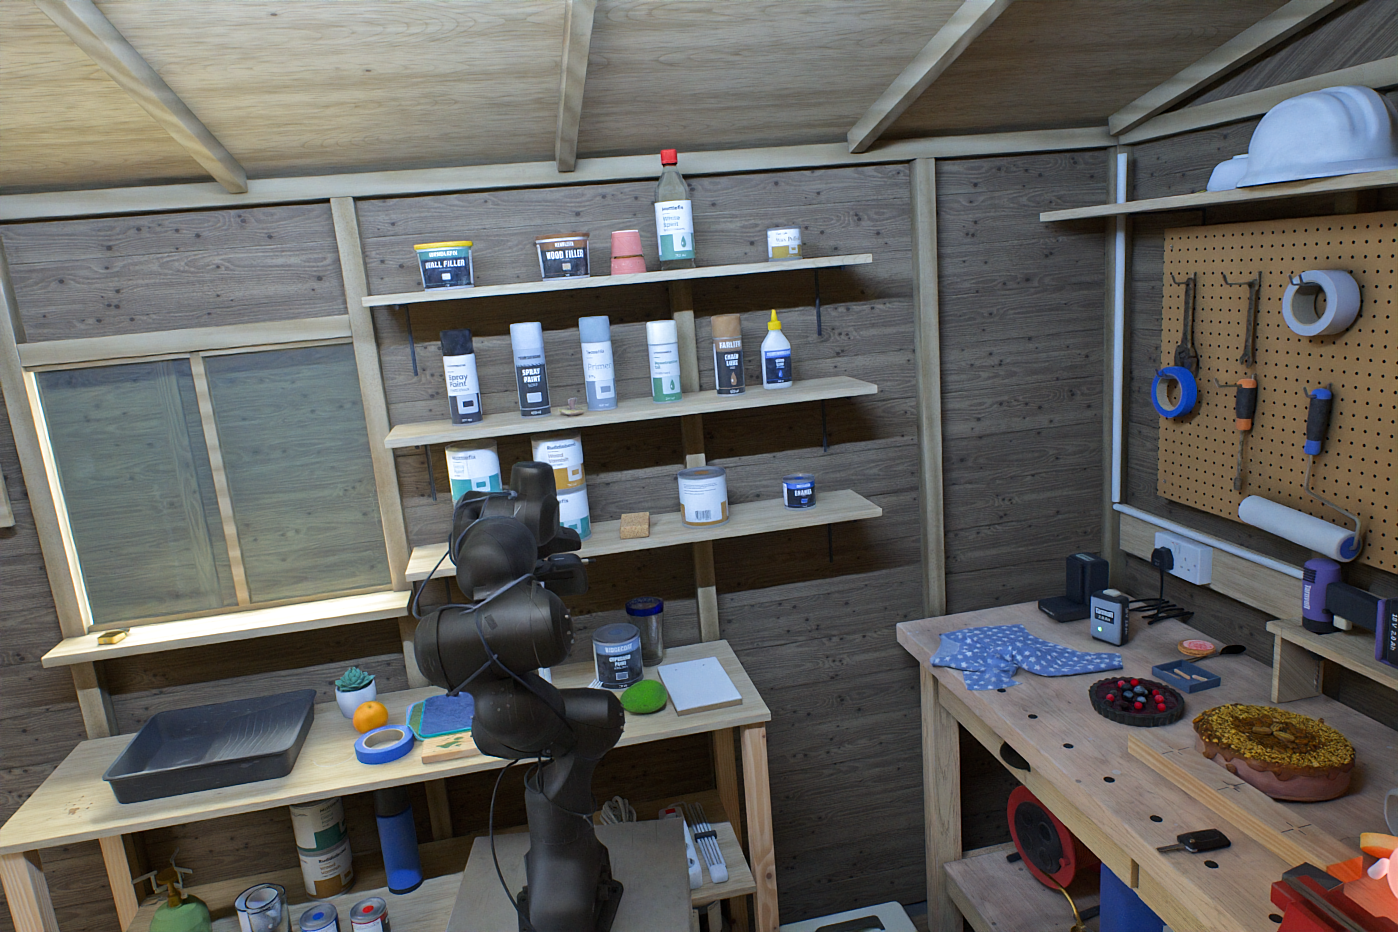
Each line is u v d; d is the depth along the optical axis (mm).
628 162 2000
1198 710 1792
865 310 2219
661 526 2068
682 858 1692
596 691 1533
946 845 2369
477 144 1868
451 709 1997
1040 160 2231
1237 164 1682
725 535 2002
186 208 1871
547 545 1725
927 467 2284
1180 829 1444
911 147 2117
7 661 1995
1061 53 1771
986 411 2335
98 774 1863
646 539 1978
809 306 2190
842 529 2321
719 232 2114
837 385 2044
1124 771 1611
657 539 1974
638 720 1898
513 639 1230
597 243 2065
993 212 2234
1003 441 2361
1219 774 1515
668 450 2192
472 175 1944
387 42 1408
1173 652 2043
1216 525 2110
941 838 2361
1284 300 1697
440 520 2119
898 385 2274
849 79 1770
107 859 2033
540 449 1947
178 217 1891
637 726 1873
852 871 2530
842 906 2547
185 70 1418
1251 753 1512
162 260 1901
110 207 1824
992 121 2115
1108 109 2131
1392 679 1513
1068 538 2456
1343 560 1660
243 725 1946
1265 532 1971
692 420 2143
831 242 2170
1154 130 2088
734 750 2385
